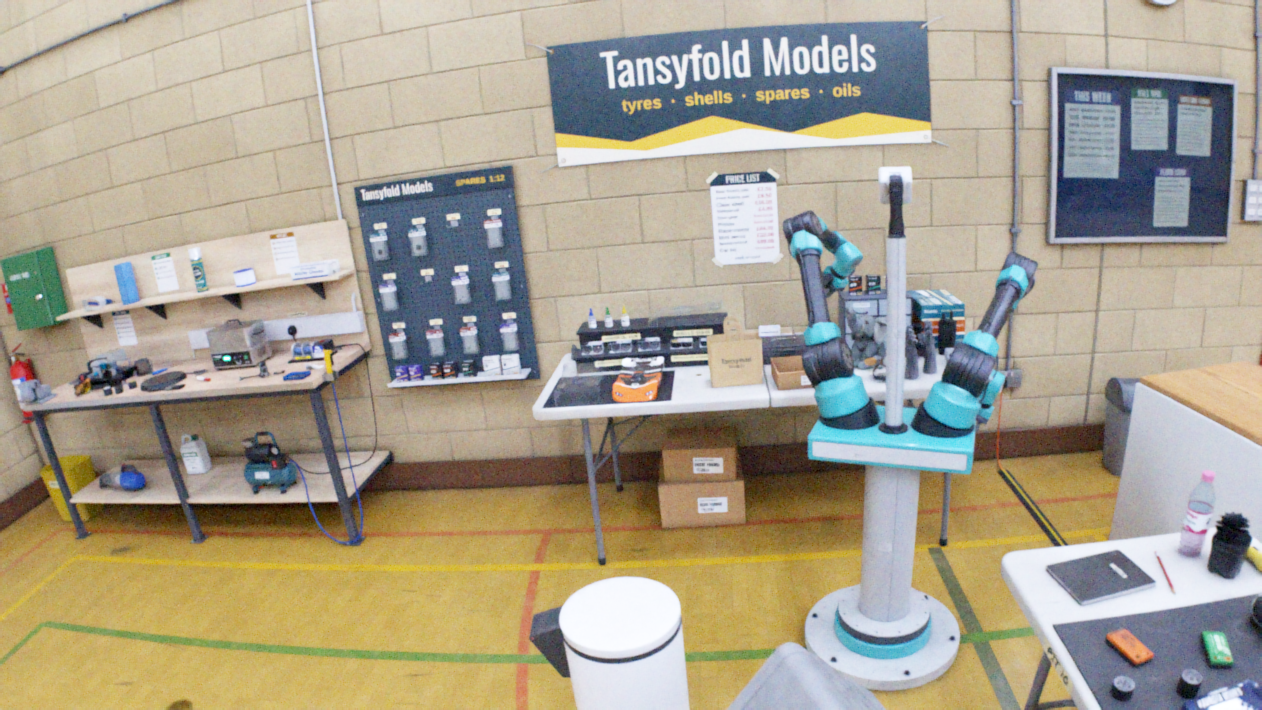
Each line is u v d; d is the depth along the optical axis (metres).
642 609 1.760
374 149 3.238
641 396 2.753
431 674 2.431
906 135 3.063
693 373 3.011
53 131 3.252
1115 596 1.368
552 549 3.185
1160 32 2.773
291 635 2.667
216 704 2.272
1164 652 1.181
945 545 2.897
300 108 3.179
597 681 1.687
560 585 2.915
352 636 2.655
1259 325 3.226
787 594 2.722
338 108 3.173
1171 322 3.269
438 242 3.359
